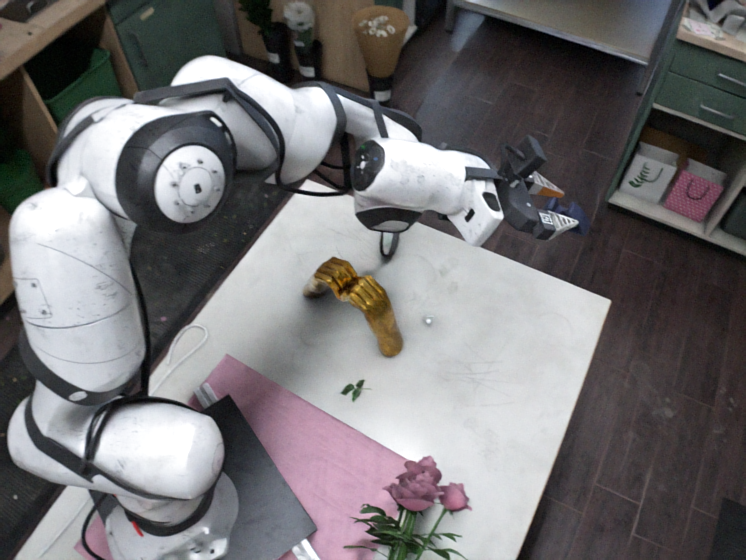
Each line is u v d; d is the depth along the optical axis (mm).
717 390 1982
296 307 1164
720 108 1808
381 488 962
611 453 1864
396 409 1042
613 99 2877
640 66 3044
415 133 827
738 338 2096
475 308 1159
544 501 1782
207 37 2536
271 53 2789
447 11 3093
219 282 2261
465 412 1037
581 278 2257
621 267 2285
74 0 1836
